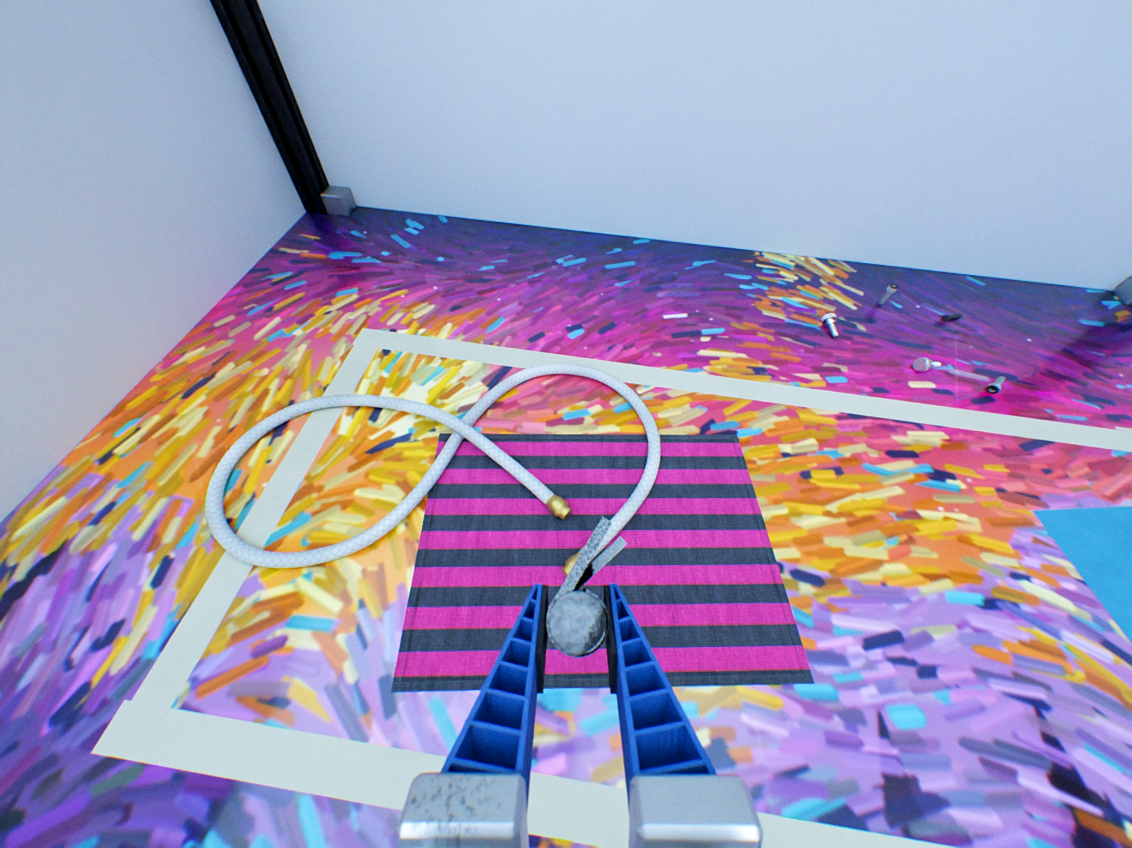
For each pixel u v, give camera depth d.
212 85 0.574
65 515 0.428
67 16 0.420
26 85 0.398
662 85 0.591
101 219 0.470
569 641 0.132
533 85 0.612
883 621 0.398
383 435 0.499
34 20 0.397
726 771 0.329
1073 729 0.353
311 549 0.418
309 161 0.715
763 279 0.710
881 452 0.512
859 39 0.528
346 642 0.371
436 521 0.437
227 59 0.590
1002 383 0.588
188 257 0.573
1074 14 0.487
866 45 0.531
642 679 0.126
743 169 0.660
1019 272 0.725
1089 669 0.381
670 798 0.090
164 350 0.558
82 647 0.361
